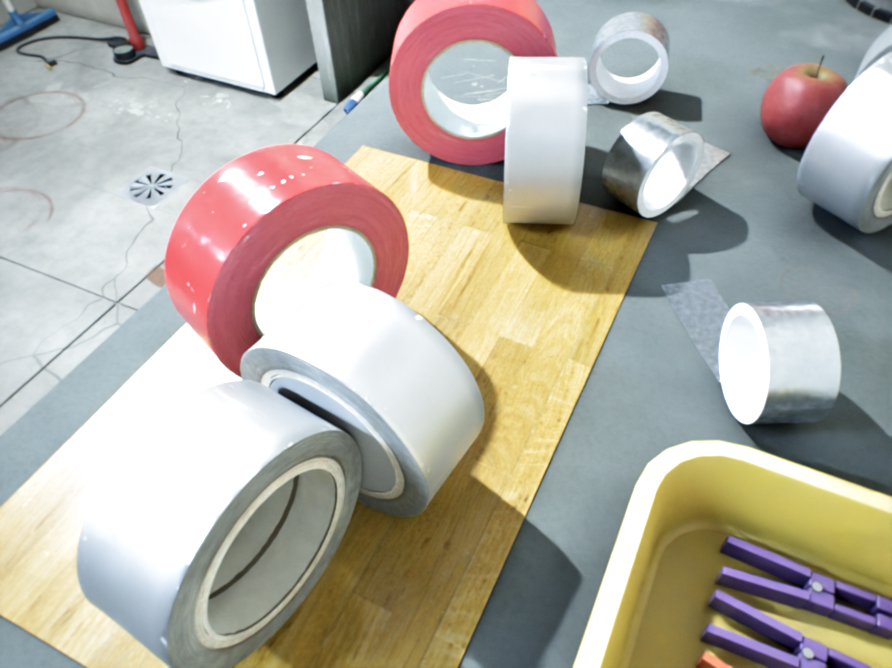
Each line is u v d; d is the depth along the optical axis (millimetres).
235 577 325
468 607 333
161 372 436
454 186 556
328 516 329
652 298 467
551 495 372
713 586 333
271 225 340
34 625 334
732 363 412
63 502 377
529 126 438
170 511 252
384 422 288
